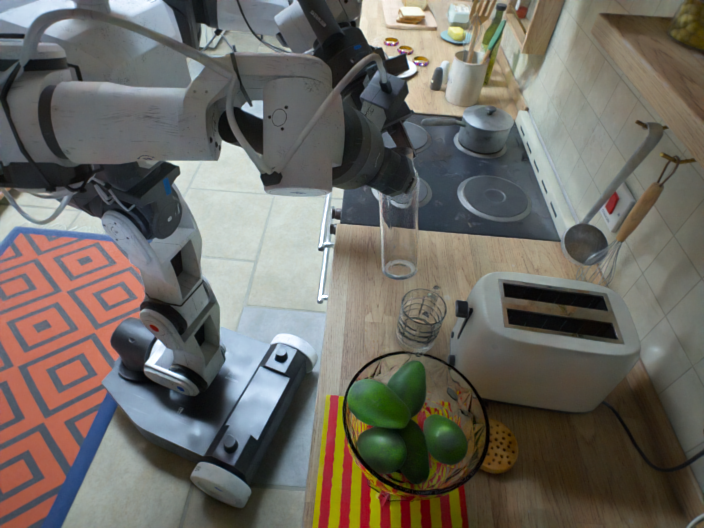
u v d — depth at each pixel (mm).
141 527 1450
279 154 395
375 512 689
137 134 390
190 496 1520
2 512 1458
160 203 972
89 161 410
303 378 1767
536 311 732
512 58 1721
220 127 424
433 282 1019
